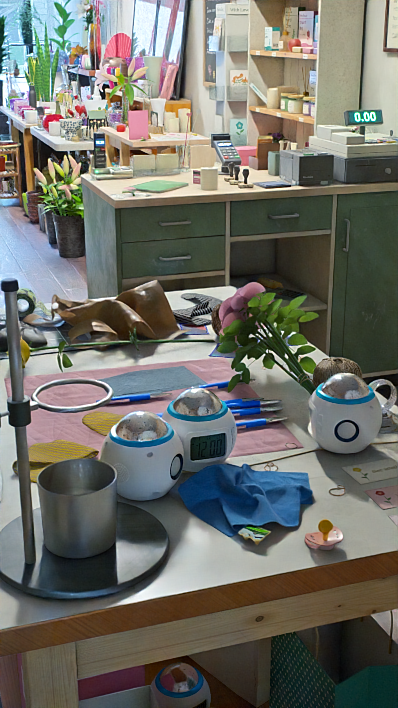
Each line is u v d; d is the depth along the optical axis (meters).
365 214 3.654
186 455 1.341
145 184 3.529
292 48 4.440
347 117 3.801
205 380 1.727
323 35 4.037
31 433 1.504
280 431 1.510
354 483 1.340
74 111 7.537
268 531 1.191
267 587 1.119
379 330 3.856
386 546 1.178
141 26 7.343
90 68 8.487
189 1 6.320
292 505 1.255
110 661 1.137
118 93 7.250
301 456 1.423
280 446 1.457
